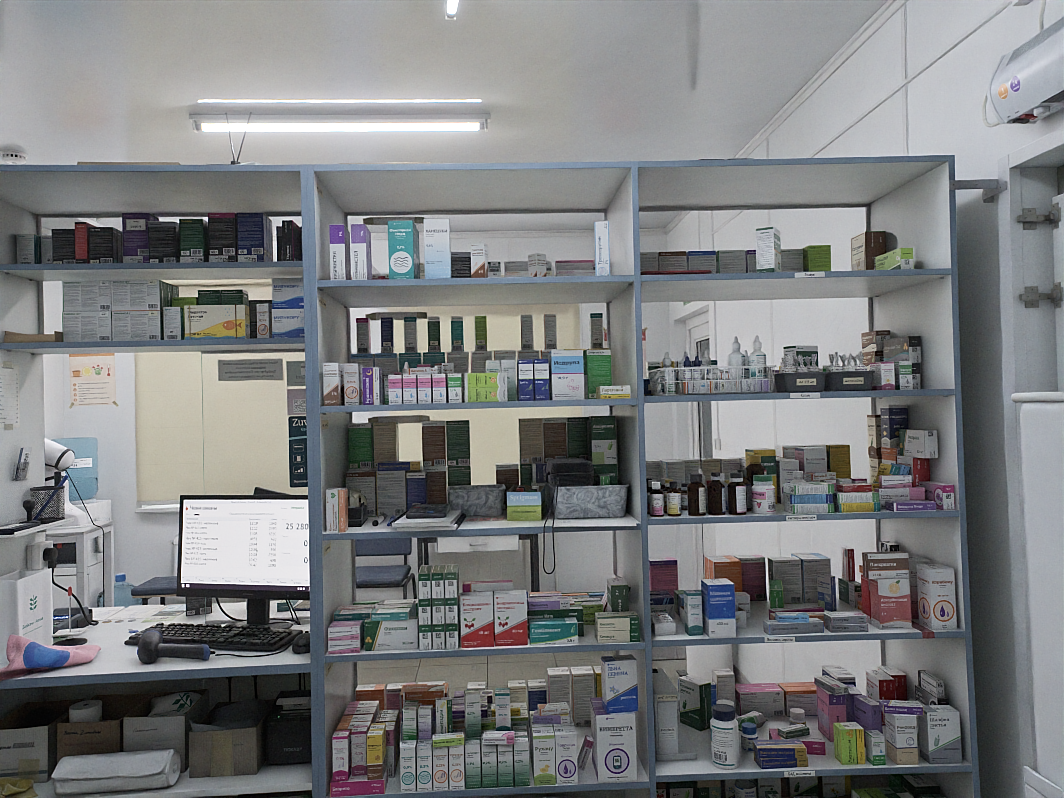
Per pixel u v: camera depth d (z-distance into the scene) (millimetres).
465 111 3468
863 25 2791
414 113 3478
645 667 2017
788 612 2077
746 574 2395
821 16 2719
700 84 3250
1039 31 1905
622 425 2263
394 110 3439
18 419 2254
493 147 3951
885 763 2051
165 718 2081
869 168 2111
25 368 2295
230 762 2052
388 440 2338
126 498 5676
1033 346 2028
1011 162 2022
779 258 2153
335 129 3483
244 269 2237
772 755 2042
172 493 5673
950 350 2078
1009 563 2114
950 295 2073
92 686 2361
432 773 2004
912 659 2311
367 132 3700
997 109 1948
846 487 2073
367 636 2008
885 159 2065
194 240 2250
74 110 3388
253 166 1991
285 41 2791
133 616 2495
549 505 2303
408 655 1988
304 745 2098
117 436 5680
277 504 2274
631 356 2095
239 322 2220
